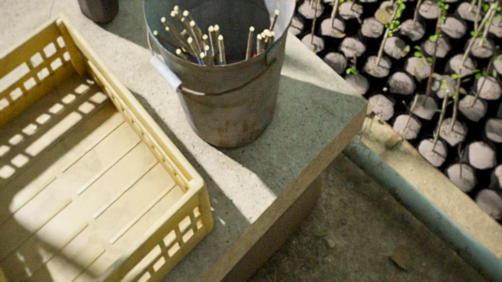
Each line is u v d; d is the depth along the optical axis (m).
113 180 0.894
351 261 1.189
